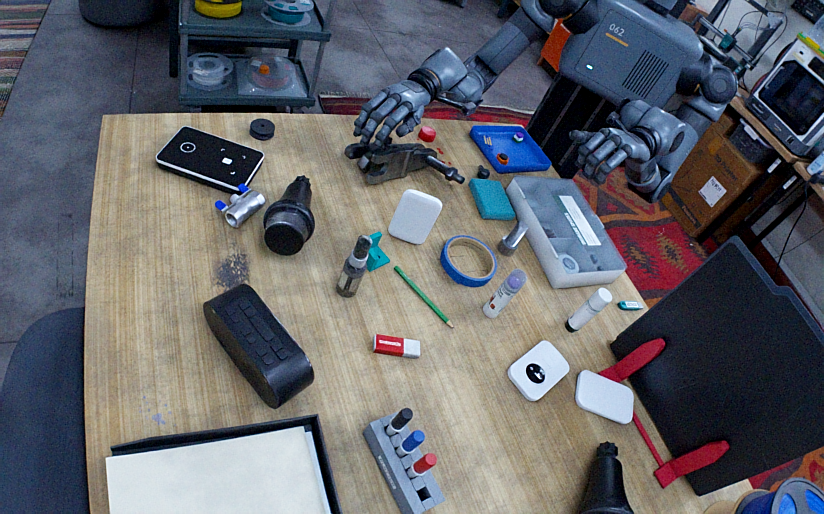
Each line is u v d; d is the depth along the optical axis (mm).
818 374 436
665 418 634
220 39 1974
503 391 621
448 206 831
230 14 1610
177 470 428
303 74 2062
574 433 609
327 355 581
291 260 657
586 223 839
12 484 560
